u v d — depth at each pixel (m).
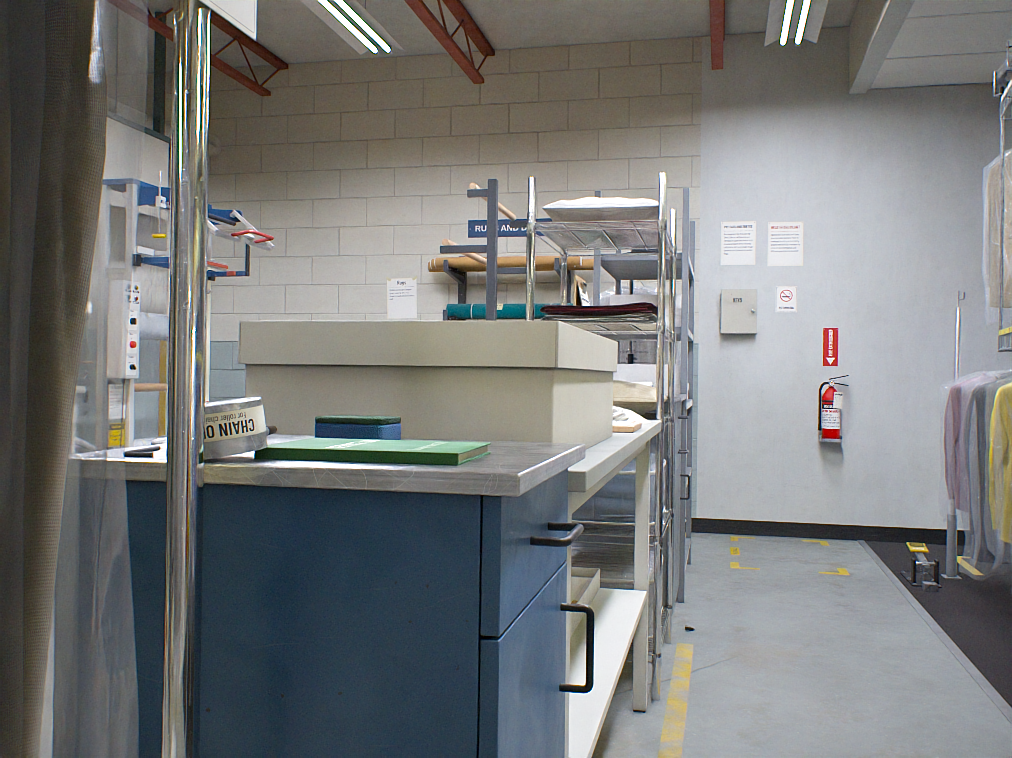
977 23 4.723
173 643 0.794
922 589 4.459
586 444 1.634
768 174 5.948
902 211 5.767
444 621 0.850
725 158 6.009
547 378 1.311
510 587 0.882
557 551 1.135
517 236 6.307
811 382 5.878
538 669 1.024
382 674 0.863
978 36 4.900
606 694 1.851
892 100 5.786
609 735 2.582
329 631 0.875
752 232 5.965
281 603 0.886
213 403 0.921
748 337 5.967
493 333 1.321
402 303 6.489
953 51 5.126
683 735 2.589
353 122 6.583
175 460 0.795
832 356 5.849
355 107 6.581
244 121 6.772
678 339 4.770
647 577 2.761
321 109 6.638
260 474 0.876
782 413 5.916
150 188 4.932
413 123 6.483
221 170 6.810
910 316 5.752
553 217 3.062
